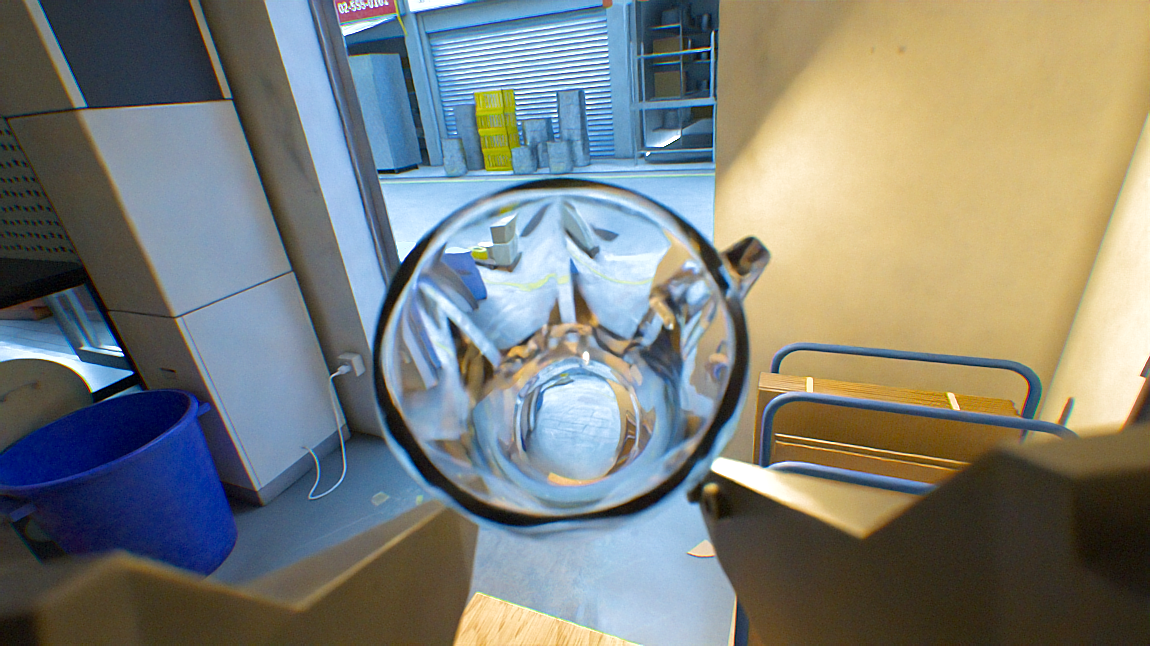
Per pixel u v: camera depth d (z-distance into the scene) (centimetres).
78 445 147.0
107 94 125.3
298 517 168.1
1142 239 83.5
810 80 100.5
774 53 100.8
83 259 147.7
